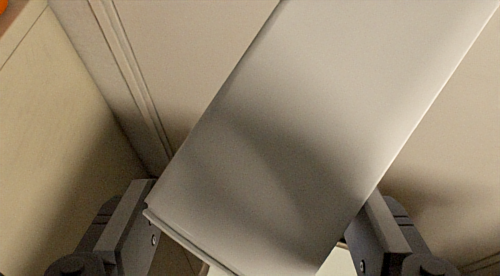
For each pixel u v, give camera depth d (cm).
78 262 8.7
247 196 10.9
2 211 68.4
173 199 11.1
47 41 68.4
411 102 10.7
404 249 9.4
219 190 11.0
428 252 9.9
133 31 66.8
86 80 82.6
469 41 10.7
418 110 10.7
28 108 68.1
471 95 56.4
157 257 128.6
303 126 10.9
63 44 72.7
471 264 114.1
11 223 71.5
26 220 75.4
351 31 10.9
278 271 10.8
